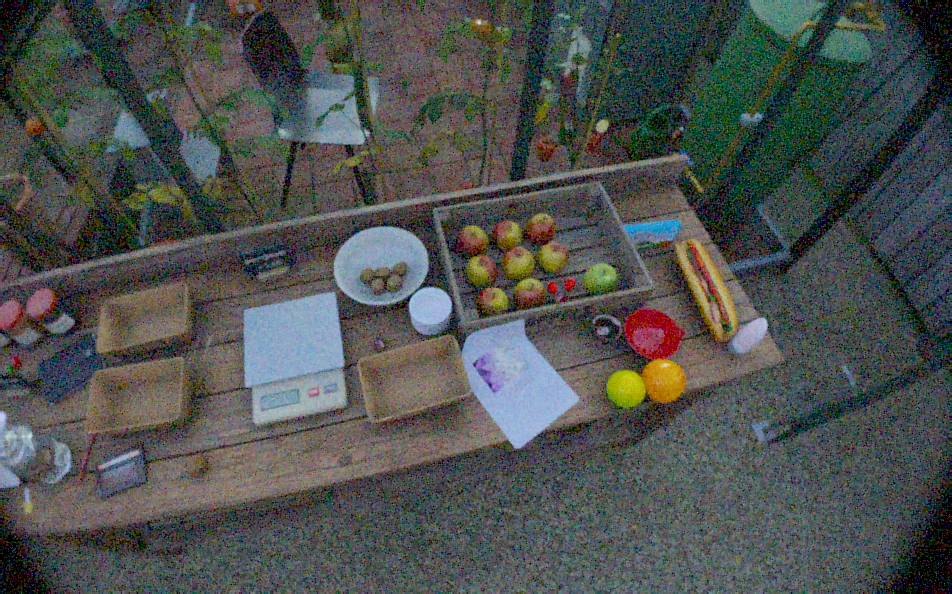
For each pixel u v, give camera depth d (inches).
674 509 62.05
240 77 111.92
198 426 32.90
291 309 36.38
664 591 56.56
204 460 30.99
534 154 98.82
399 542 59.33
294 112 78.21
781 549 58.97
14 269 74.91
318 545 58.72
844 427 68.34
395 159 96.87
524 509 62.08
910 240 77.39
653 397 33.53
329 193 91.36
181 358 32.80
